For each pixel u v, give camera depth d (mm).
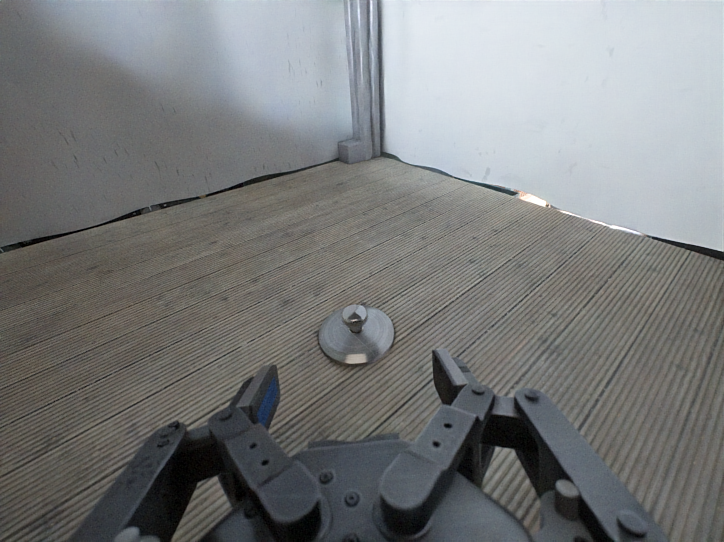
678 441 168
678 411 181
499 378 204
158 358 228
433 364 162
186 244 365
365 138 583
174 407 196
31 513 153
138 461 96
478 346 226
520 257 316
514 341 228
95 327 257
